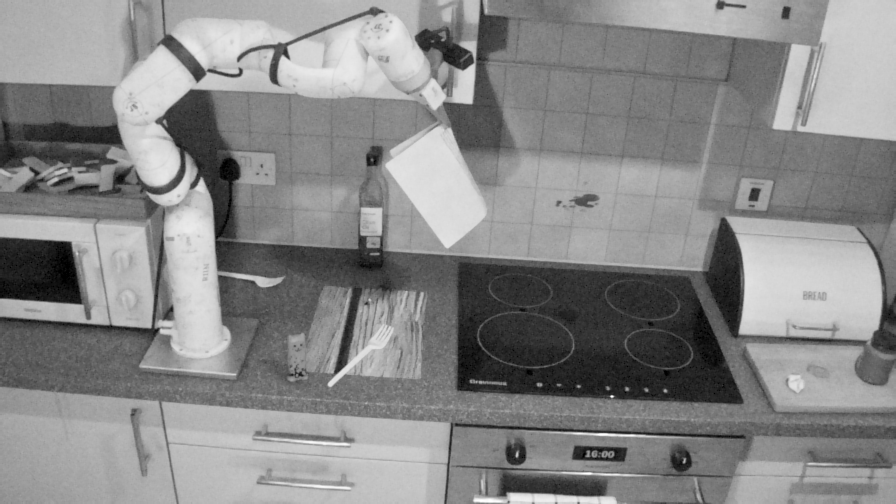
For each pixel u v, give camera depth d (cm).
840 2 147.7
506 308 190.9
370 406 159.7
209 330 164.8
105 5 150.5
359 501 178.0
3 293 170.3
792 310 184.8
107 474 176.4
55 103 193.8
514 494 164.7
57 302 170.6
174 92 131.1
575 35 184.5
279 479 175.4
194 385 159.9
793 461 171.1
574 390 165.6
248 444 170.6
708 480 168.4
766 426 161.1
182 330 164.0
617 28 183.5
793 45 152.1
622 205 205.1
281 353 171.3
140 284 167.6
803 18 136.9
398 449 170.3
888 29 149.8
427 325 183.9
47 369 160.3
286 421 167.2
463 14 151.1
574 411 160.8
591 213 206.4
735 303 186.8
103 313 171.3
